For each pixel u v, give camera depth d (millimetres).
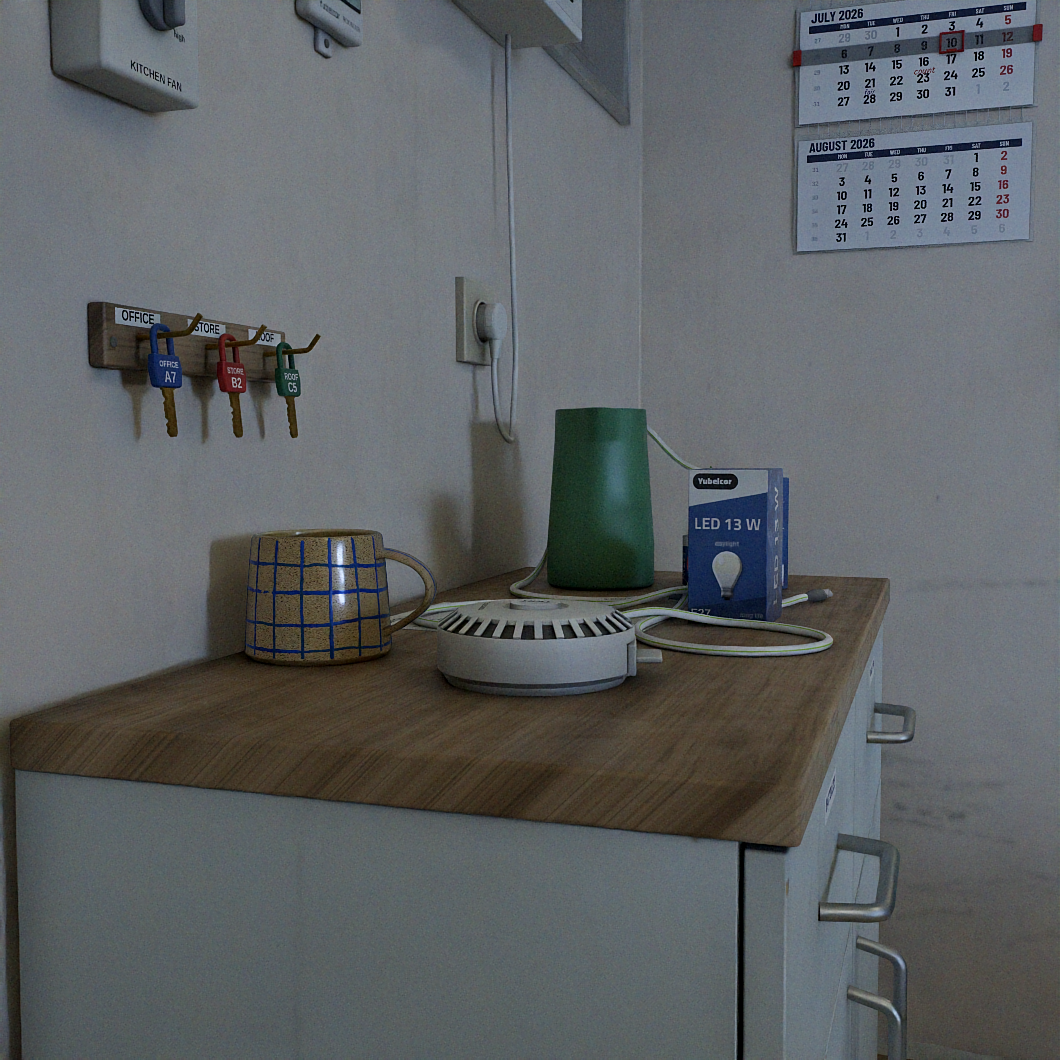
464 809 546
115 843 612
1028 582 1765
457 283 1205
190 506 791
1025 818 1787
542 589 1167
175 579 777
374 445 1043
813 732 590
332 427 971
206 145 801
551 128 1485
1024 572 1766
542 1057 545
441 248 1172
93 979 621
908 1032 1860
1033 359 1745
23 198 645
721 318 1881
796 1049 551
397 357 1083
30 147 649
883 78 1778
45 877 627
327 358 961
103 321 690
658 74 1889
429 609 991
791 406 1856
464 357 1208
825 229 1817
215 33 809
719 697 671
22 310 646
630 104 1787
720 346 1885
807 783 520
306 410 931
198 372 776
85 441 694
